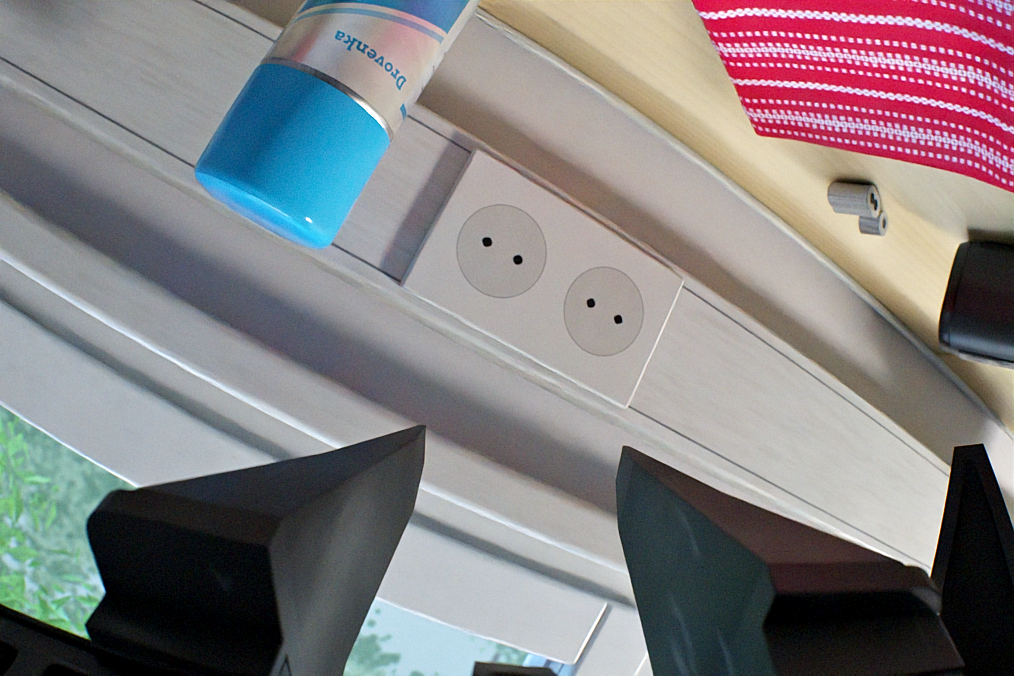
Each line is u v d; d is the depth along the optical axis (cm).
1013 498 62.9
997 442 60.9
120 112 30.8
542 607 49.9
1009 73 21.3
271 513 8.3
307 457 11.4
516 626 49.2
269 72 24.0
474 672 7.0
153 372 42.9
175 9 31.6
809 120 33.6
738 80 33.8
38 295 40.0
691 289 41.8
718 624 9.3
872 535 47.9
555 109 43.4
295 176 23.7
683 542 11.0
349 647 11.5
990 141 26.1
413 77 26.3
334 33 24.0
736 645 8.6
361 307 39.4
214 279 36.6
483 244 36.9
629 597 54.9
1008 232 33.5
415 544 46.7
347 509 10.6
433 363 40.8
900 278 46.7
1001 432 61.2
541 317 38.0
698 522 10.5
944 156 29.4
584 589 53.5
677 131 44.6
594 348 39.0
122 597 8.4
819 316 50.8
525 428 42.7
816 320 50.7
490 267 37.0
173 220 35.8
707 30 31.4
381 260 35.6
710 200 47.3
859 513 47.3
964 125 26.8
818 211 44.7
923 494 50.2
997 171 27.0
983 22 20.4
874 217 38.5
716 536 9.8
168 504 8.1
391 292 35.8
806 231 48.3
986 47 21.5
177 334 31.4
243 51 33.0
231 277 36.9
